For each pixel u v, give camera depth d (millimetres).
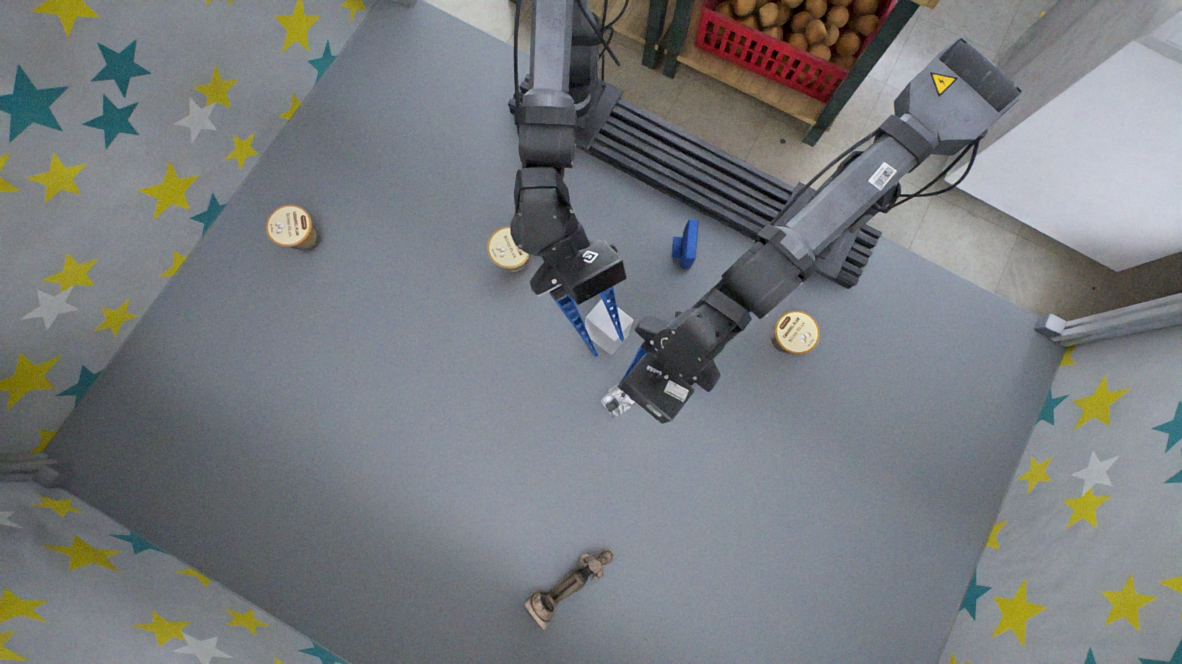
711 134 1973
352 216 993
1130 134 1417
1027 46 1860
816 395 957
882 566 909
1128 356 846
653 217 1007
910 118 542
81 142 725
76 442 911
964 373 970
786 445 940
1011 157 1668
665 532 910
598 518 911
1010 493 924
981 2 2099
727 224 1000
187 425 921
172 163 855
